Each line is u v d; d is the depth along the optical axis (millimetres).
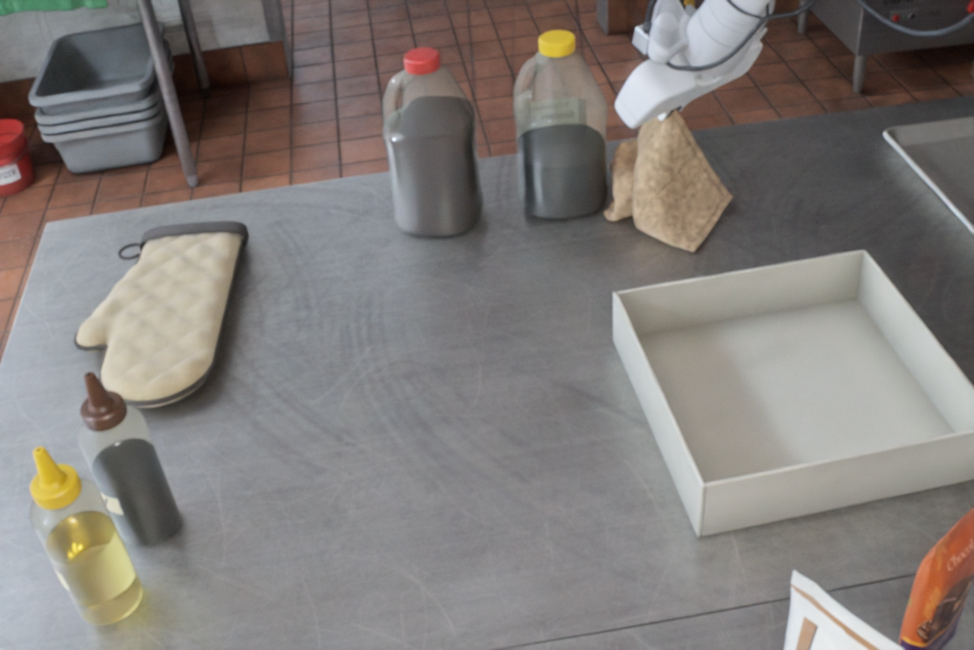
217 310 1286
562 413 1148
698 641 914
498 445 1118
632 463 1083
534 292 1316
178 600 991
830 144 1537
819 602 711
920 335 1112
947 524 988
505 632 938
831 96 3542
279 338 1285
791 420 1106
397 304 1319
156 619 975
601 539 1011
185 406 1203
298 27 4335
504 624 945
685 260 1343
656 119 1371
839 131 1564
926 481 1014
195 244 1392
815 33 3931
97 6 2886
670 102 1271
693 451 1083
